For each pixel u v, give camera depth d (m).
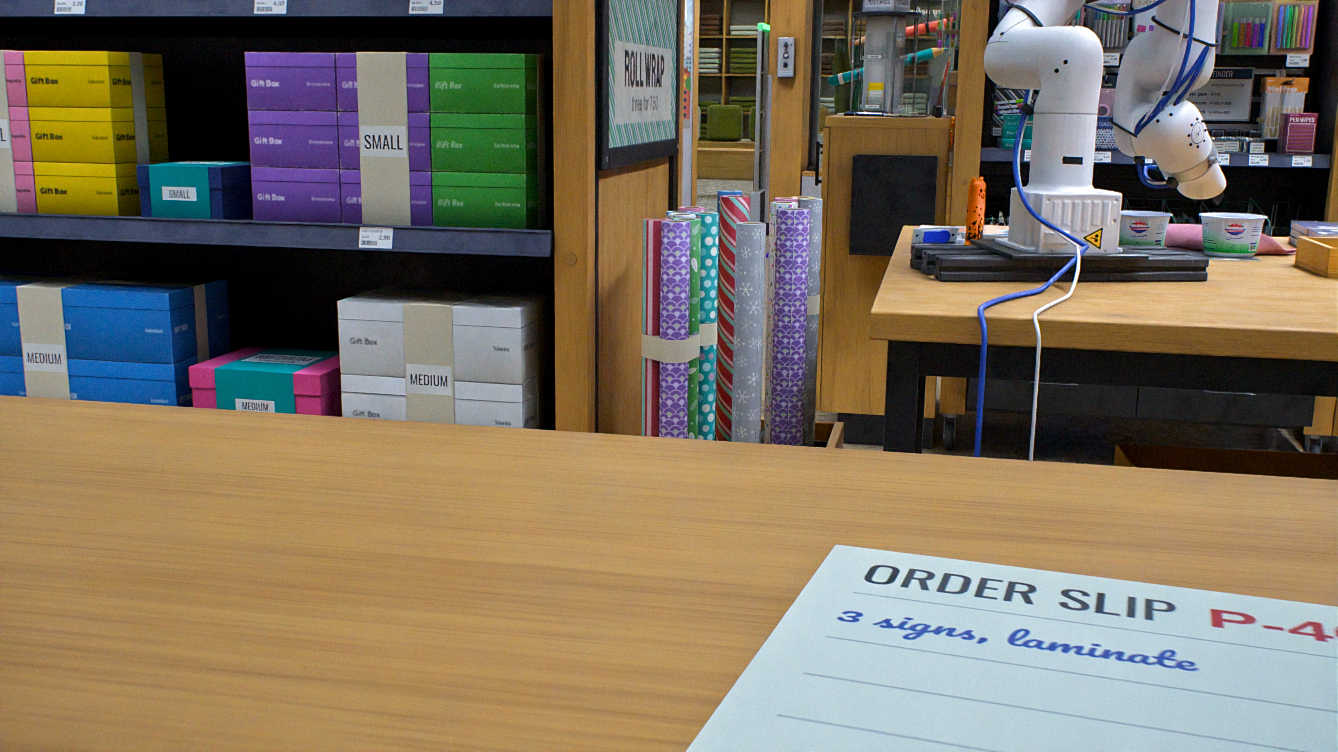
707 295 1.831
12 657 0.194
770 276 2.031
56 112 1.851
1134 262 1.708
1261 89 3.639
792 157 9.259
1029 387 3.580
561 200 1.701
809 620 0.209
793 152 9.250
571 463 0.299
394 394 1.809
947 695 0.183
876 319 1.460
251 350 1.980
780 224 1.889
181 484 0.280
